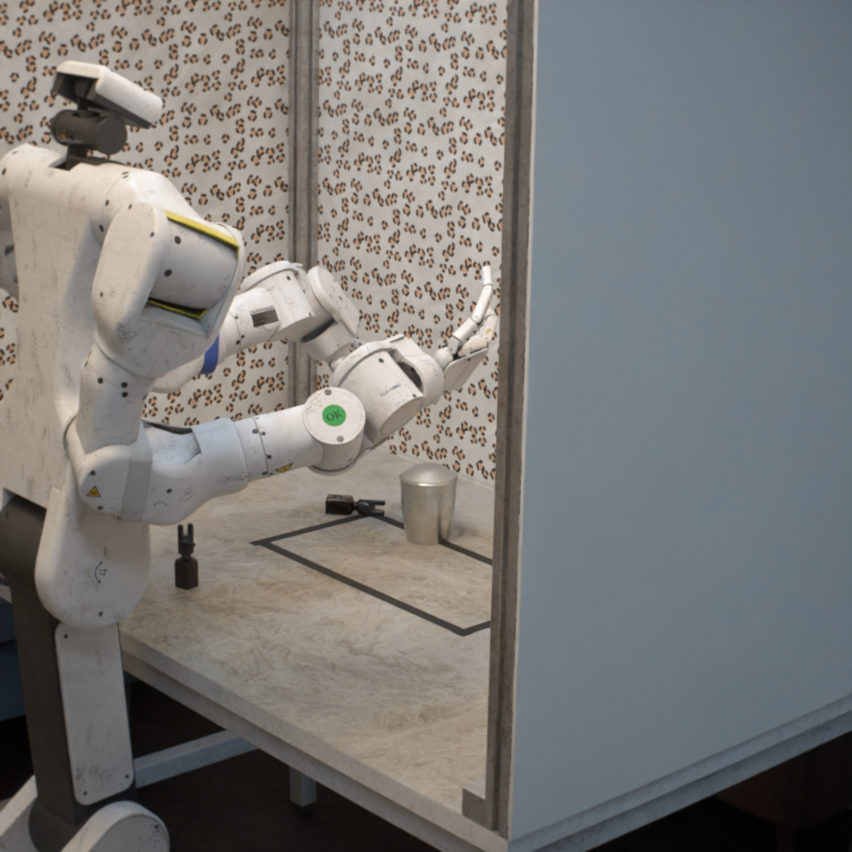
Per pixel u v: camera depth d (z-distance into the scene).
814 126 2.255
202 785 4.034
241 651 2.694
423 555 3.071
